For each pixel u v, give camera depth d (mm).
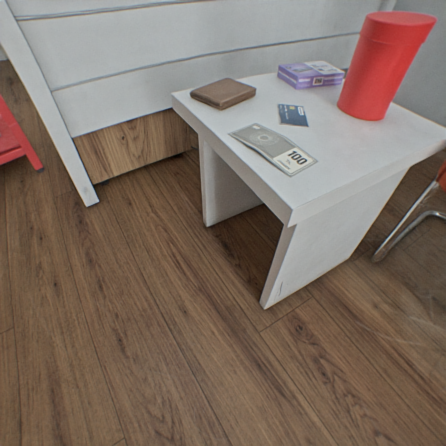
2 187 1021
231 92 505
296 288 706
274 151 394
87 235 857
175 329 661
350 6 951
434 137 444
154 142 975
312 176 365
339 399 548
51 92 650
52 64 610
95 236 854
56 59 608
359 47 418
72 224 888
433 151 458
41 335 640
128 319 676
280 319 677
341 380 574
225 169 729
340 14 952
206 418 530
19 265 777
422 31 363
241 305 704
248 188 841
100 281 748
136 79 747
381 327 653
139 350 625
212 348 631
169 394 561
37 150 1193
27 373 580
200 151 663
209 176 717
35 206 947
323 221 464
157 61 742
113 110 776
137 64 719
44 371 584
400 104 1287
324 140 426
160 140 983
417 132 455
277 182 356
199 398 556
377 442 498
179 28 707
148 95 802
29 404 540
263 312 691
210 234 860
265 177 362
